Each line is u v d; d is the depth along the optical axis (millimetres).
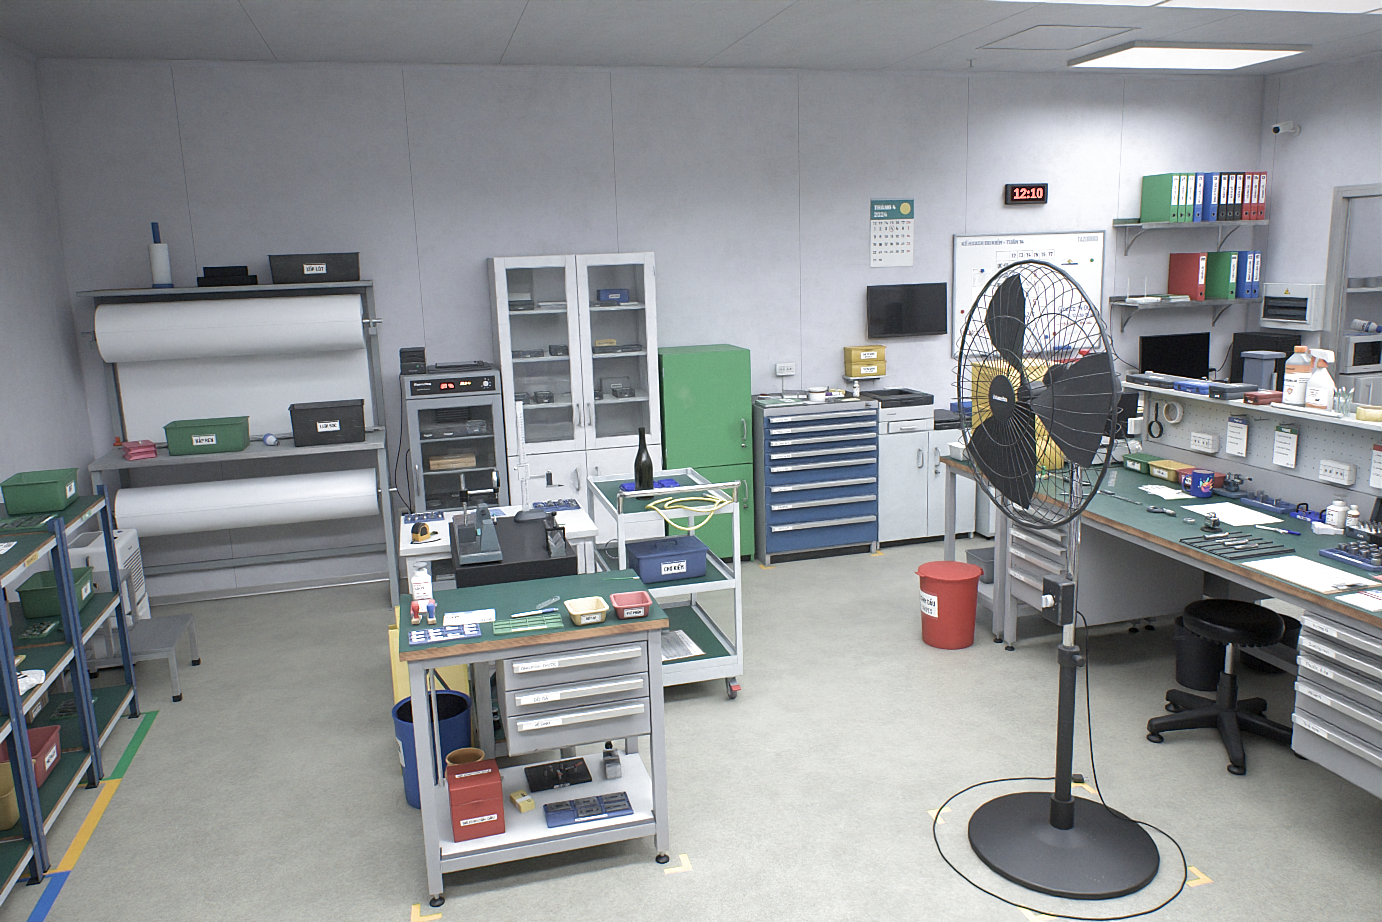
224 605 5633
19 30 4467
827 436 5942
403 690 3725
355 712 4238
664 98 5912
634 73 5841
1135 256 6945
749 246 6207
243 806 3529
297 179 5471
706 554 4580
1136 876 2937
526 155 5764
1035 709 4060
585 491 5734
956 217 6539
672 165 5994
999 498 4613
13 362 4462
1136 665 4444
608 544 4729
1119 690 4205
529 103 5718
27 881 3136
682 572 4236
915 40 5343
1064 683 3027
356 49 5101
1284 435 3897
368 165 5553
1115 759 3650
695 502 4217
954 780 3544
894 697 4209
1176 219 6636
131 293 5045
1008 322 2895
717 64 5842
